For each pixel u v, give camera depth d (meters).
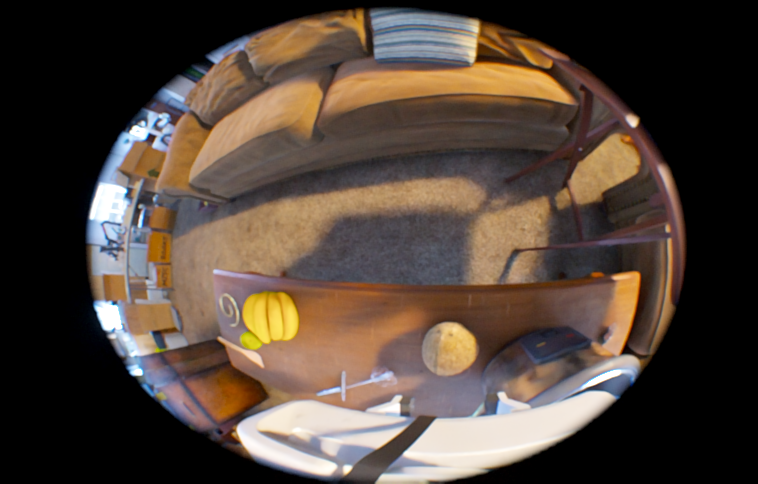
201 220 1.308
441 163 0.766
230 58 0.250
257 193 1.065
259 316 0.365
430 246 0.743
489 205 0.692
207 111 0.519
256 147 0.529
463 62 0.284
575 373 0.103
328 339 0.402
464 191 0.724
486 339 0.311
